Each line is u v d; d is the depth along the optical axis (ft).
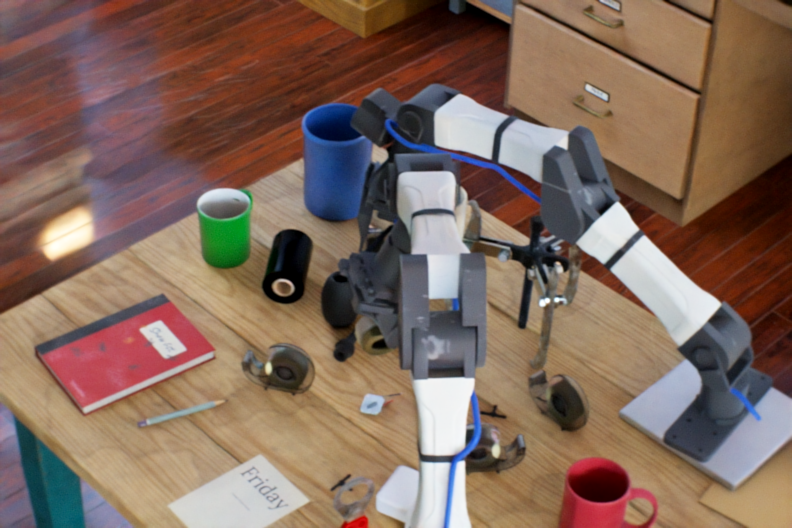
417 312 5.432
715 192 12.338
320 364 7.215
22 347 7.236
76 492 7.823
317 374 7.161
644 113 11.830
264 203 8.168
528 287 7.263
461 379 5.497
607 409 7.037
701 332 6.645
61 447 6.752
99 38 14.172
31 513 9.670
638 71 11.689
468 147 6.979
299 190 8.267
